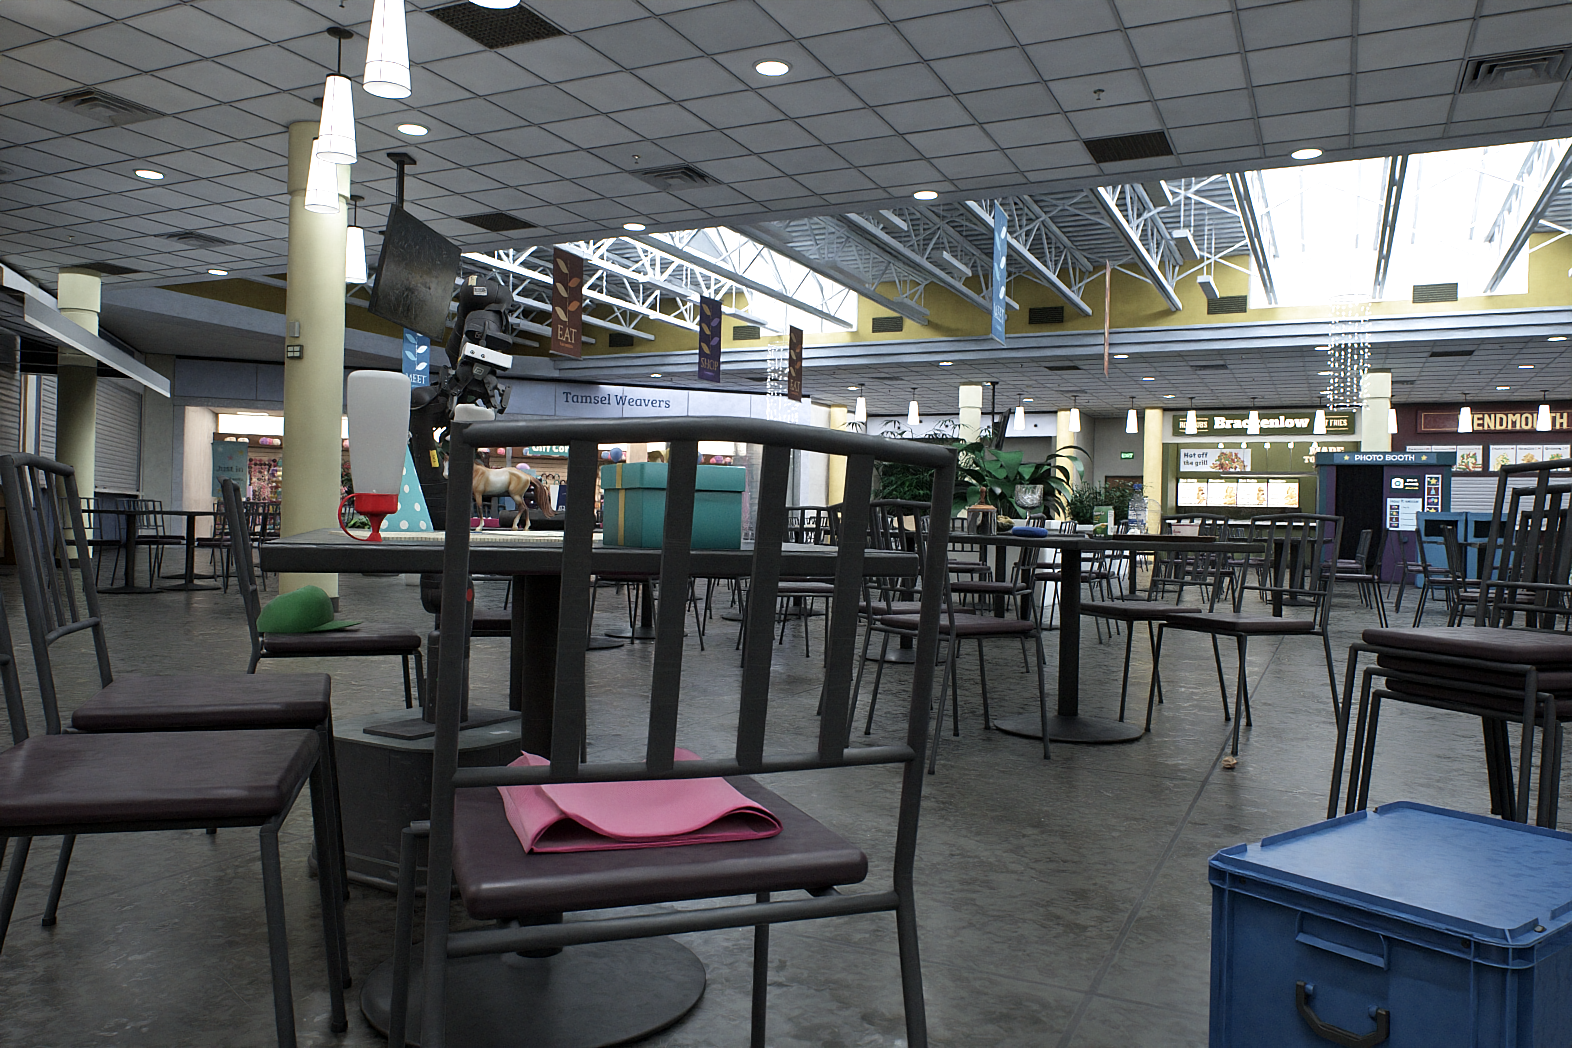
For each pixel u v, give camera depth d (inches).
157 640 261.87
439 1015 36.45
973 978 77.28
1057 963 80.31
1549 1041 54.26
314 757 64.54
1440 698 97.31
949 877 99.39
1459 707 95.52
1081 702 201.98
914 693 41.86
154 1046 64.67
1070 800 128.72
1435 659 94.63
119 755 56.75
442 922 36.95
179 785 50.92
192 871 95.99
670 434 35.86
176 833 107.07
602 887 39.77
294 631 115.47
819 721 176.09
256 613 124.39
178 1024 67.50
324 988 73.09
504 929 38.09
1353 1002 56.47
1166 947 83.91
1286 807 127.90
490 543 53.91
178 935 81.55
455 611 35.23
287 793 52.40
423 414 96.82
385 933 82.91
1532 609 104.98
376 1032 67.09
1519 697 89.17
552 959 73.00
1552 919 54.12
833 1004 72.55
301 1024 67.89
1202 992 75.86
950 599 142.43
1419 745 168.12
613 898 39.91
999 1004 73.16
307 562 47.52
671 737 37.96
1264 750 161.30
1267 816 123.61
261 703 73.38
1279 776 144.20
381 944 80.78
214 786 50.94
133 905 87.46
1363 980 56.11
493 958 73.87
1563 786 142.39
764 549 37.83
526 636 73.48
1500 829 70.86
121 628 285.73
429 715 100.01
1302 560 171.52
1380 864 62.65
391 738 94.81
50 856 99.14
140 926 83.11
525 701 73.41
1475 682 93.13
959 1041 67.76
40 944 79.25
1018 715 182.28
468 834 44.23
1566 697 90.71
